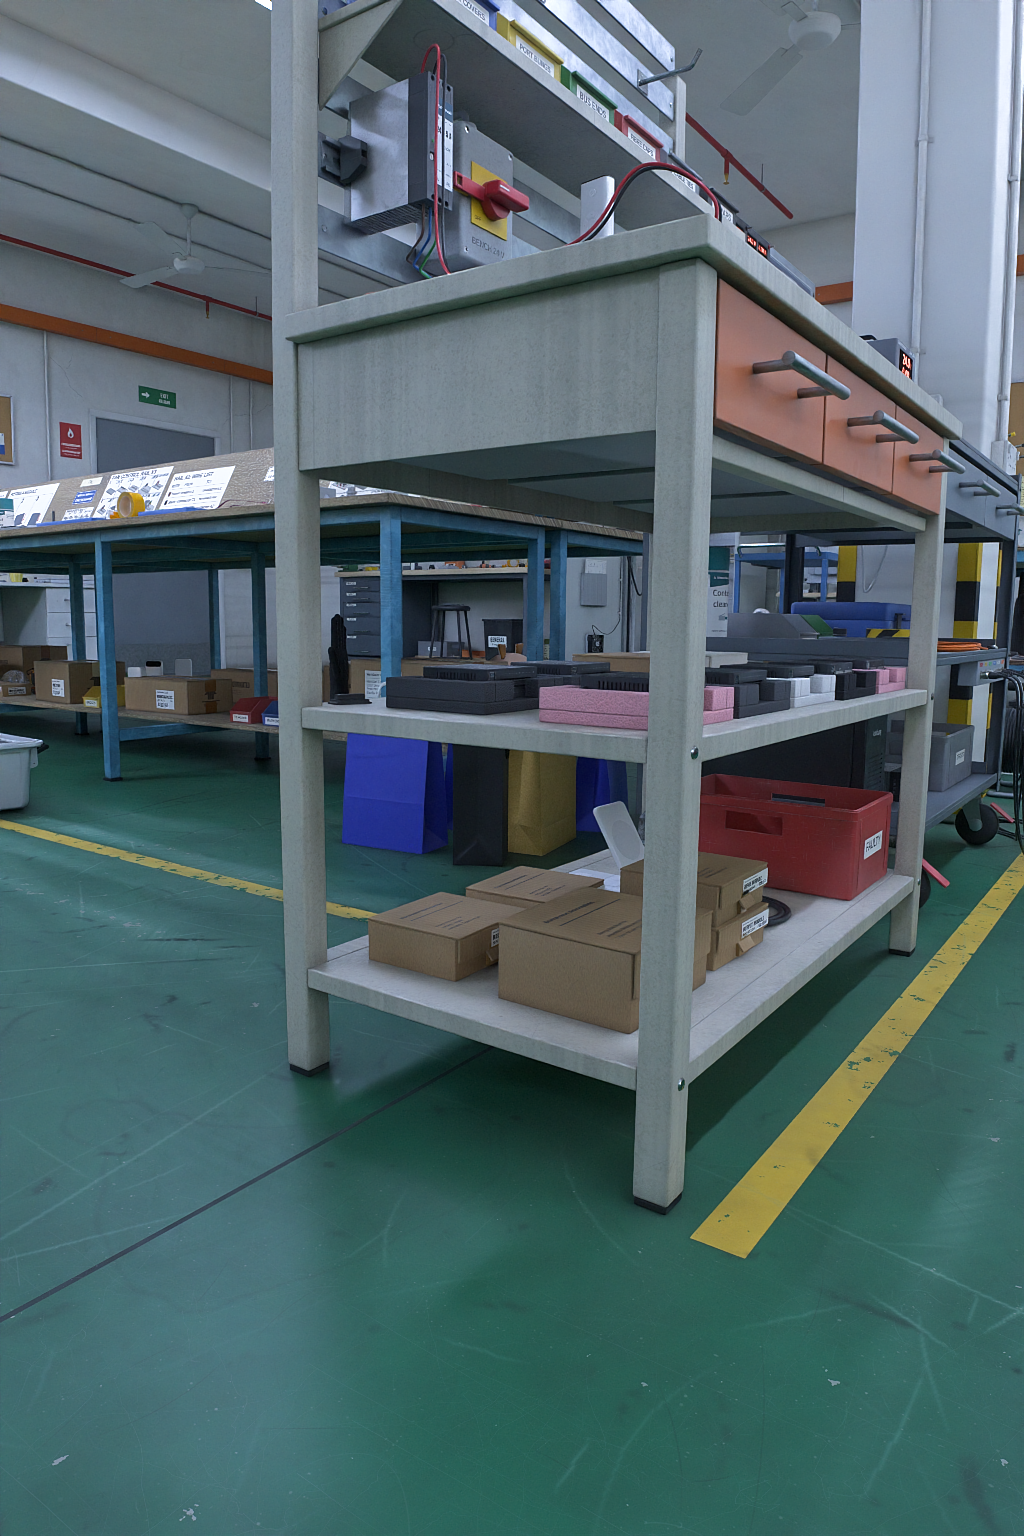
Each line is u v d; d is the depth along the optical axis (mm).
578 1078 1117
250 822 2490
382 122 987
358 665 2876
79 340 7416
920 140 2385
